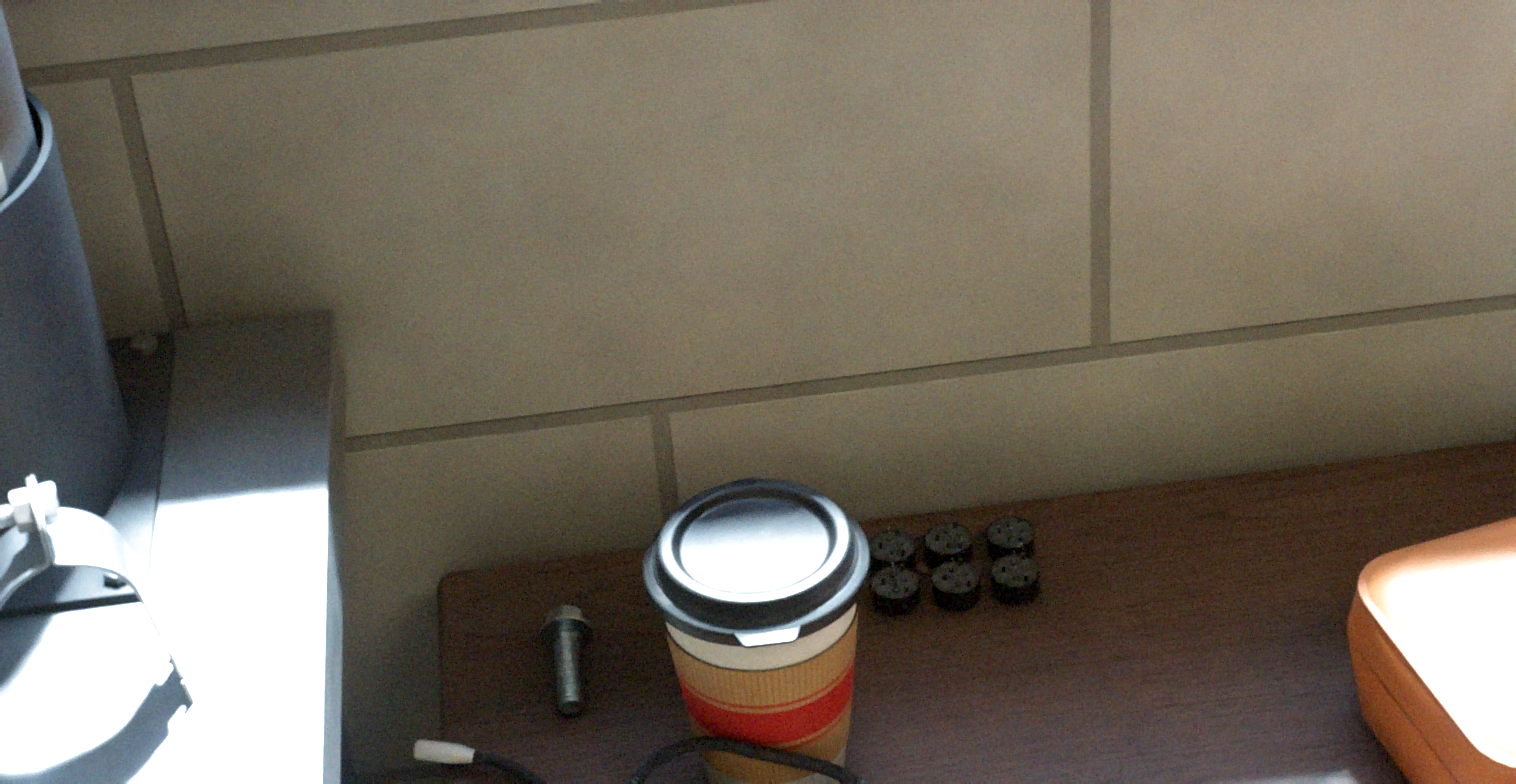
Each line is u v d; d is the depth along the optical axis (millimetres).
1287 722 1206
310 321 1226
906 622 1272
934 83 1223
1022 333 1305
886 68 1216
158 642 1067
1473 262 1309
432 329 1269
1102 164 1256
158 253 1231
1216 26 1221
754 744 1148
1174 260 1290
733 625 1105
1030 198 1262
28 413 1072
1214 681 1229
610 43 1195
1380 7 1225
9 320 1049
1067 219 1271
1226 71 1235
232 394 1188
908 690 1238
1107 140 1249
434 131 1210
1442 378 1346
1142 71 1231
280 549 1105
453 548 1342
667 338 1285
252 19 1171
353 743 1406
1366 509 1311
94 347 1106
